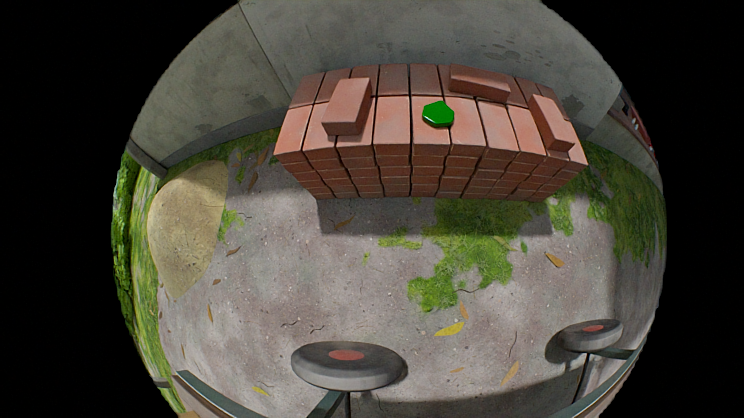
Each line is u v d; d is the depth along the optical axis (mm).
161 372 808
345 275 928
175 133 896
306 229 989
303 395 808
